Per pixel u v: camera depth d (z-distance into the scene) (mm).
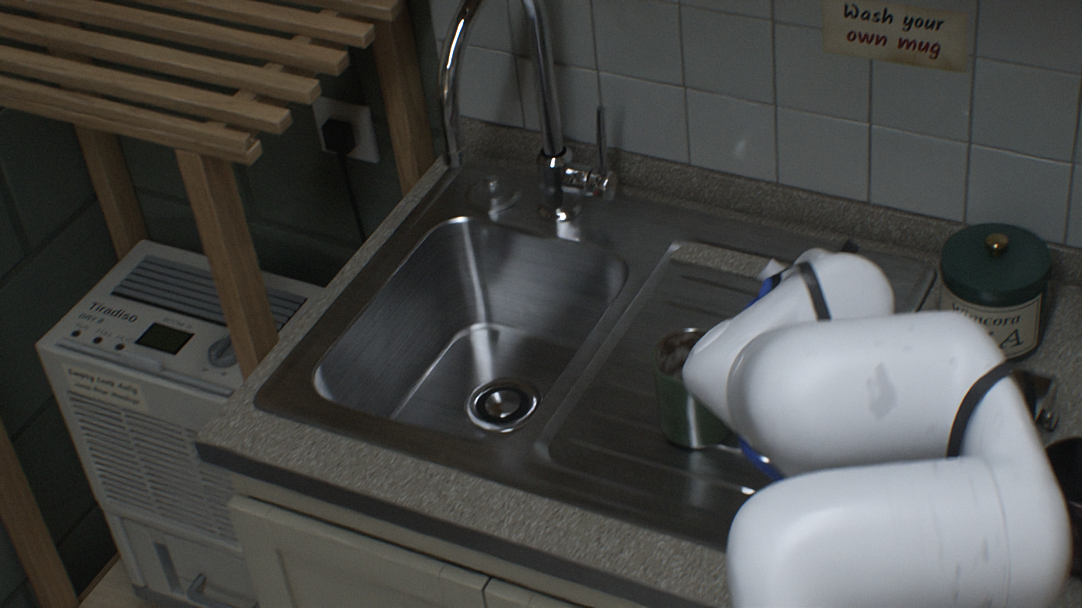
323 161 2388
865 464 1022
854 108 1913
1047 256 1803
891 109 1892
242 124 1860
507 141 2178
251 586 2519
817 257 1410
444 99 1800
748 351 1102
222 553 2500
